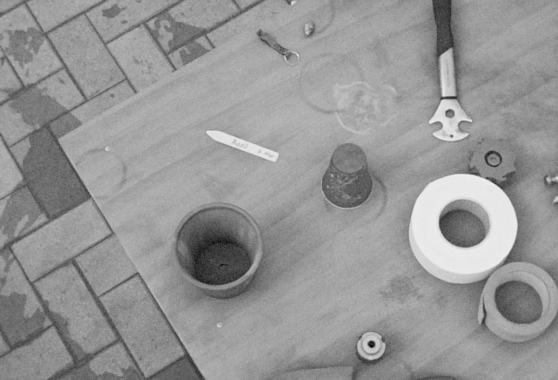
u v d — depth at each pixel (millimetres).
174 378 2469
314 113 1808
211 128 1803
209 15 2790
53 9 2807
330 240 1732
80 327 2515
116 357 2489
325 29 1862
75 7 2807
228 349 1675
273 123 1804
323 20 1868
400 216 1743
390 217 1743
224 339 1680
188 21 2786
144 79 2731
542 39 1847
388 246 1726
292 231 1738
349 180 1671
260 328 1685
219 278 1708
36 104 2713
